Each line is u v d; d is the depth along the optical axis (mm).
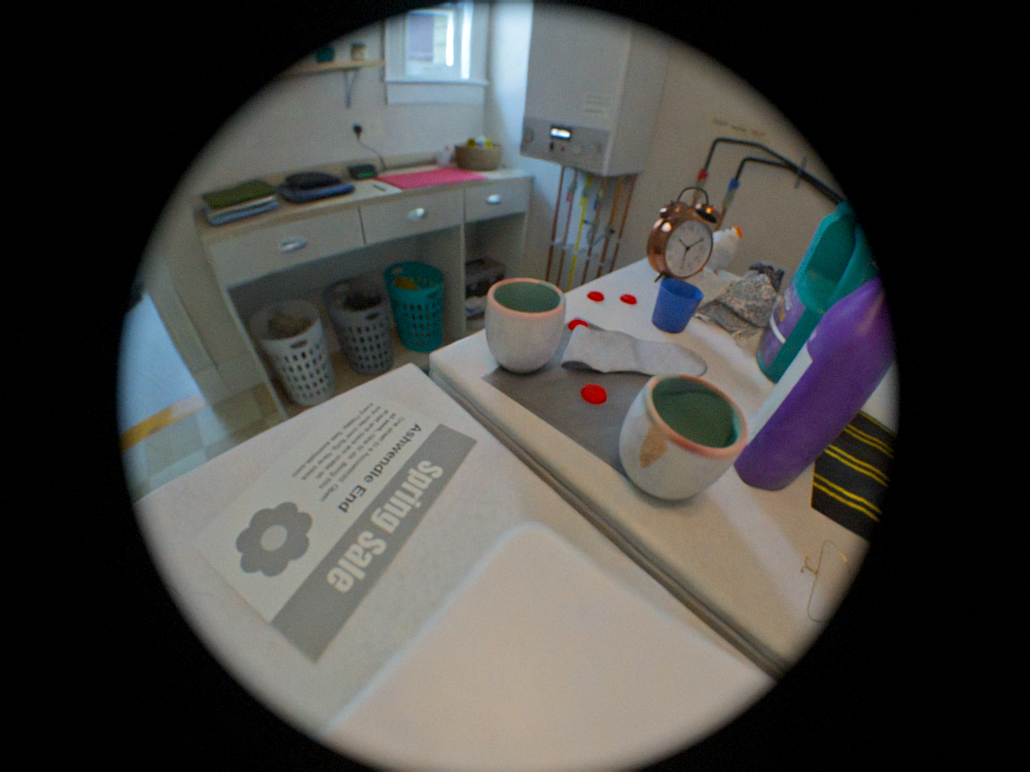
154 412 1527
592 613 122
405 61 1353
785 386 262
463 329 2024
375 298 1724
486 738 92
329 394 1685
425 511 272
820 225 368
